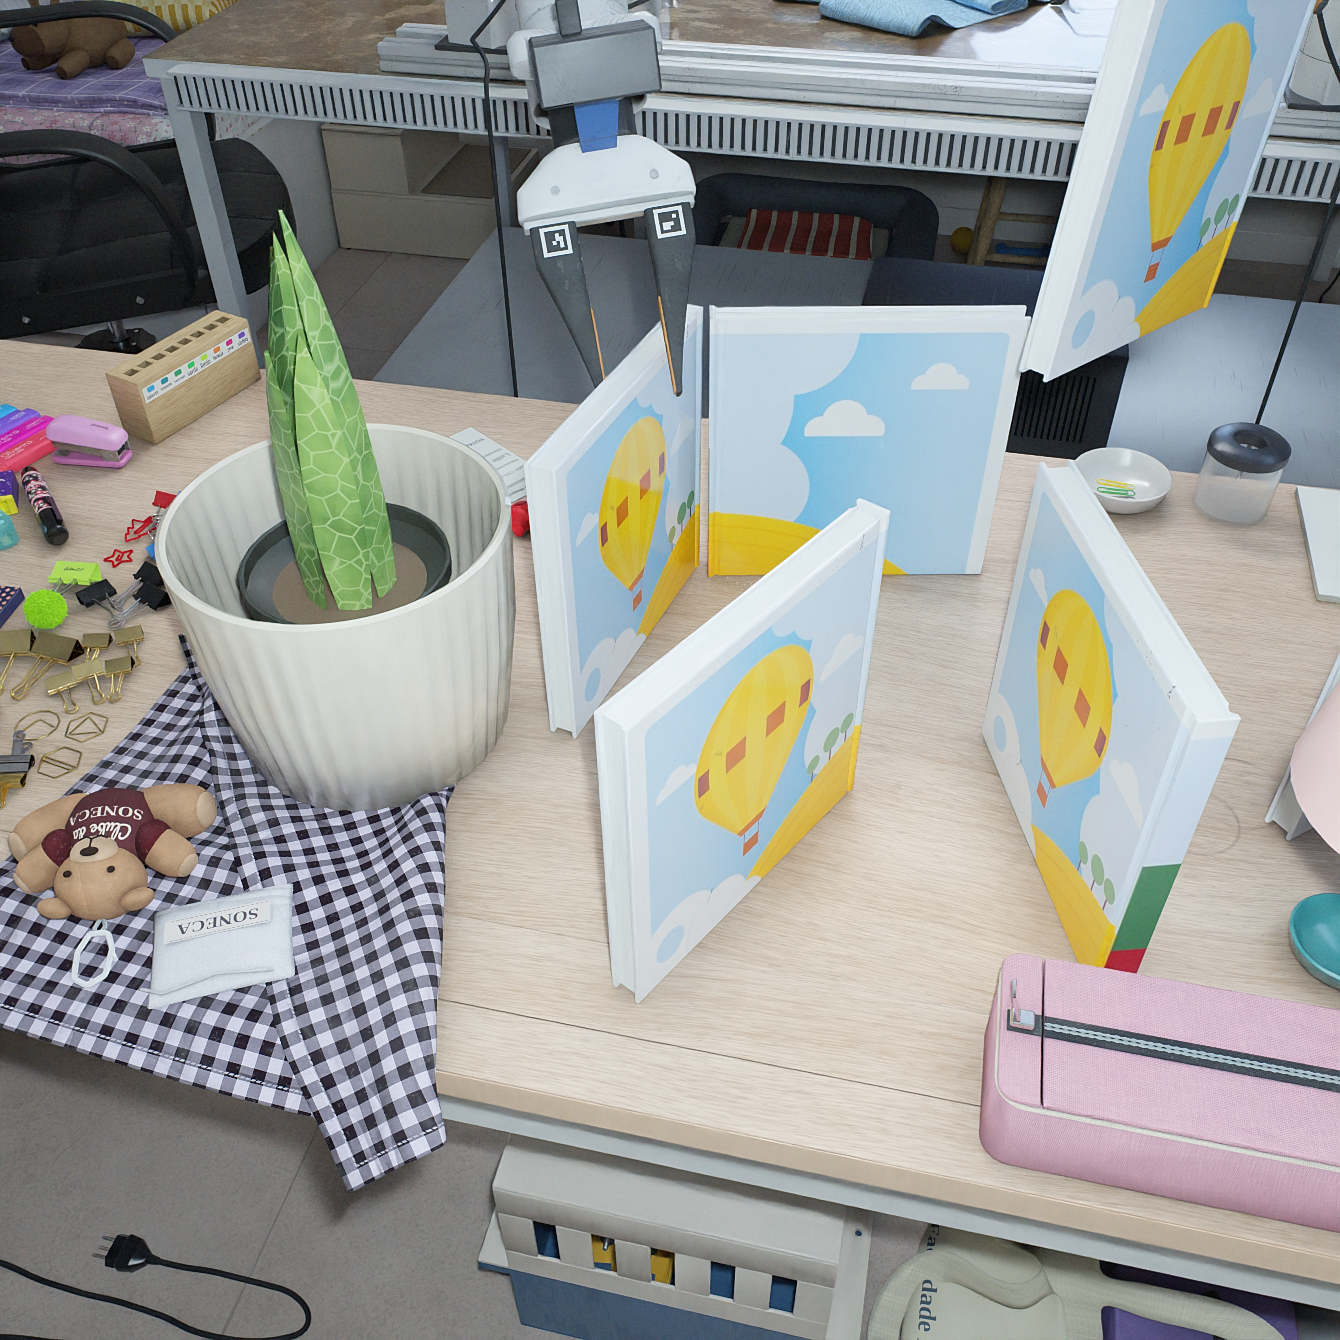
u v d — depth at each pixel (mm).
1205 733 575
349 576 766
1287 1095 602
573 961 739
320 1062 692
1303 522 1041
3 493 1070
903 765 851
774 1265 1083
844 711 765
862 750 862
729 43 1575
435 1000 702
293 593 796
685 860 681
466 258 3163
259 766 816
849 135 1387
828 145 1399
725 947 745
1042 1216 646
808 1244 1066
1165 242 789
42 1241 1374
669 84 1438
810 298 2501
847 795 832
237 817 811
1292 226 3059
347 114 1507
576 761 857
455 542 878
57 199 2205
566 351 2352
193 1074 699
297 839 798
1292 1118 593
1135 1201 631
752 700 660
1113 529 680
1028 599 764
